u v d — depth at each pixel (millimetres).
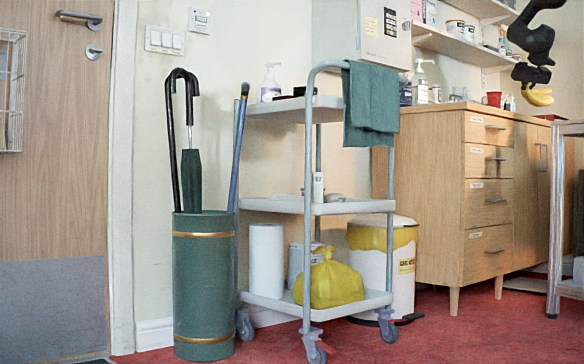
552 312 2024
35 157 1453
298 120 1938
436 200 2162
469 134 2093
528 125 2487
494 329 1924
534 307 2235
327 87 2247
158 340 1700
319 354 1542
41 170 1465
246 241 1965
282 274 1826
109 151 1609
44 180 1471
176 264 1614
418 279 2218
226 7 1898
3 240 1389
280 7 2071
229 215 1634
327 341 1822
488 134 2203
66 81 1512
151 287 1704
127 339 1625
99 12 1576
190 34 1799
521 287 2557
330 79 2259
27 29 1427
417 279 2221
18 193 1420
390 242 1815
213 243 1595
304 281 1556
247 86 1609
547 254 2667
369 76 1600
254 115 1789
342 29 2062
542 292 2446
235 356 1650
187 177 1592
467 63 3032
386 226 1989
